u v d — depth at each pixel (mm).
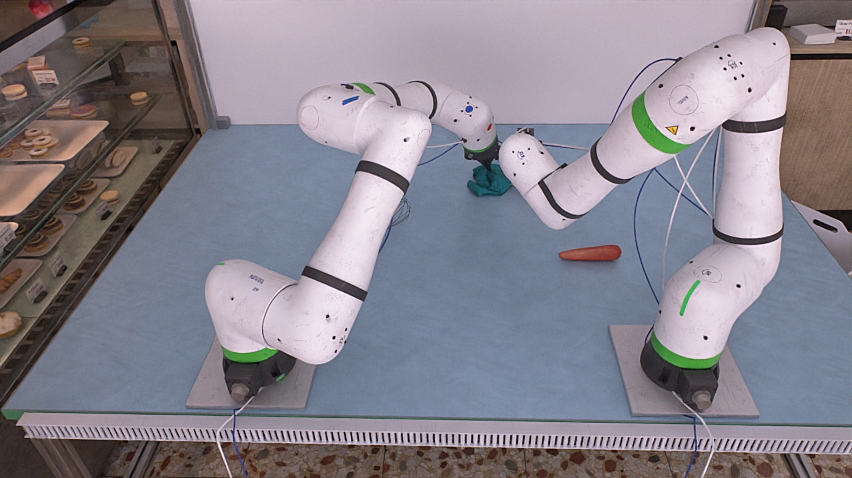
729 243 1224
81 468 1441
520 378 1294
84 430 1240
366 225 1136
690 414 1200
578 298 1489
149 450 1766
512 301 1485
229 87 2207
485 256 1628
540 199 1330
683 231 1698
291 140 2182
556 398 1251
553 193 1296
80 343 1403
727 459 1952
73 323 1456
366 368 1325
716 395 1233
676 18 2006
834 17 2478
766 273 1210
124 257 1657
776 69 1044
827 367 1301
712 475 1909
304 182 1950
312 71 2160
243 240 1708
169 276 1589
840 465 1927
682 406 1213
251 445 2030
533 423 1207
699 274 1144
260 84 2196
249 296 1136
